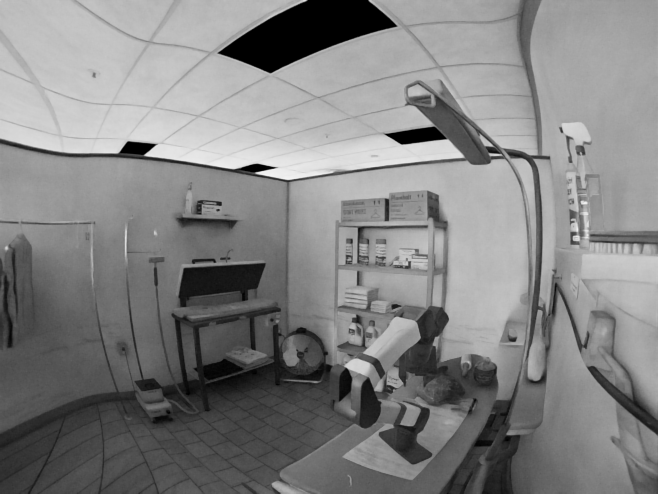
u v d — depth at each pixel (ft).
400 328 2.109
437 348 8.391
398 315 2.265
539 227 3.216
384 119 10.567
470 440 2.222
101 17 3.420
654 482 1.049
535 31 2.639
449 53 5.667
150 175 7.578
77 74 4.601
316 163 17.585
